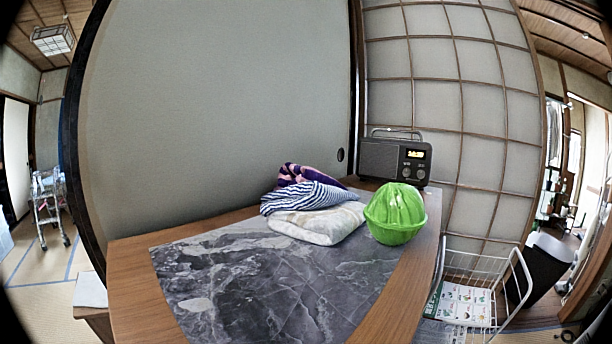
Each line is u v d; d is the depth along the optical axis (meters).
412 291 0.168
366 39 0.781
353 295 0.176
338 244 0.289
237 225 0.333
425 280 0.182
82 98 0.119
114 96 0.181
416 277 0.192
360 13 0.738
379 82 0.786
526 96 0.338
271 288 0.185
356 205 0.382
